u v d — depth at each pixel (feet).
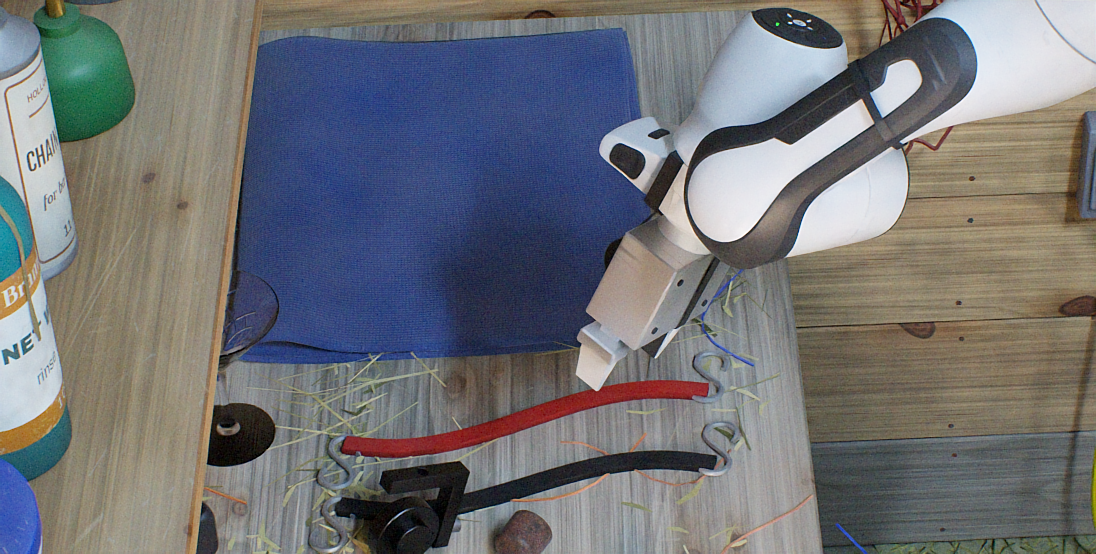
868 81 5.974
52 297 5.641
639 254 6.750
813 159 6.077
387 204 8.692
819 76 6.429
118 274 5.689
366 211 8.663
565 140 8.901
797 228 6.200
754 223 6.176
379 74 9.214
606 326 6.870
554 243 8.497
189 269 5.691
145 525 5.111
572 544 7.511
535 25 9.451
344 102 9.075
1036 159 10.066
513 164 8.824
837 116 6.029
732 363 8.051
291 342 8.188
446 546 7.527
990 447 10.997
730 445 7.786
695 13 9.464
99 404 5.379
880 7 9.632
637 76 9.191
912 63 5.915
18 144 5.457
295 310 8.198
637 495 7.647
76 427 5.329
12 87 5.373
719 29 9.383
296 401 8.013
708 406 7.916
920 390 10.796
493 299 8.290
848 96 6.006
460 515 7.618
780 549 7.458
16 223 4.914
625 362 8.081
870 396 10.814
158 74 6.242
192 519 5.126
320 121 8.975
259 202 8.643
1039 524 11.282
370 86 9.160
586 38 9.339
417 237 8.558
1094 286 10.461
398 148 8.917
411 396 8.008
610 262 6.812
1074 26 5.767
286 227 8.510
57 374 5.174
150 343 5.514
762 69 6.451
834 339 10.622
